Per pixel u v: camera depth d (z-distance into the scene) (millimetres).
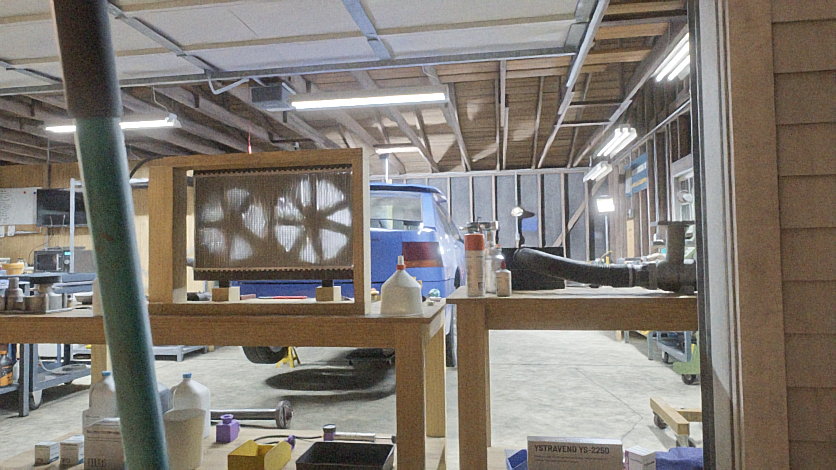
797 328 1146
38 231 5978
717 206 1249
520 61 4545
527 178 9587
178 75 3702
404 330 1702
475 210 9710
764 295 1153
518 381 4137
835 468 1130
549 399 3614
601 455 1654
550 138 7015
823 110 1154
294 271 1926
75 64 346
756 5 1175
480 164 9630
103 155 360
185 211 1974
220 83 4597
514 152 9185
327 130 8713
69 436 2404
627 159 7979
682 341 4439
